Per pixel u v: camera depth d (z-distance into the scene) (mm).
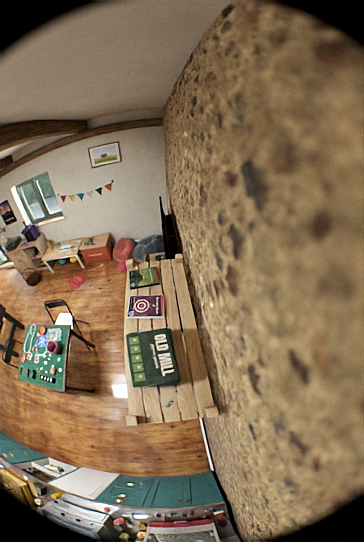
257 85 119
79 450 893
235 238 328
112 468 808
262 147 182
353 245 87
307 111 83
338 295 112
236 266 365
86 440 1046
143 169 2417
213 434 829
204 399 531
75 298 2606
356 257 84
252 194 243
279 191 183
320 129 84
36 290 2652
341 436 51
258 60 81
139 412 480
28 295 2543
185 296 883
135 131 1881
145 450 1101
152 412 485
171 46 193
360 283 83
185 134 625
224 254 429
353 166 69
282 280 207
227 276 400
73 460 729
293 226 172
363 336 76
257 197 225
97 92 576
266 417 218
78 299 2597
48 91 272
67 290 2715
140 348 592
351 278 95
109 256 3161
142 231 3396
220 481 588
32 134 629
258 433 230
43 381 1023
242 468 267
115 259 3304
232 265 377
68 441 946
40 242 2653
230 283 394
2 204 1871
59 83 252
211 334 674
